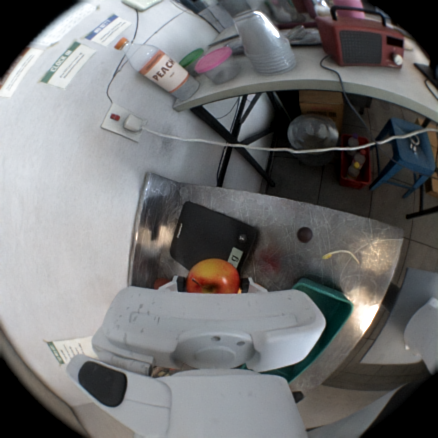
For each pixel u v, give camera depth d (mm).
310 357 176
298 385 194
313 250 249
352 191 832
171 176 483
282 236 283
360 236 204
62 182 218
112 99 247
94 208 303
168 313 110
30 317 121
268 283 286
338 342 185
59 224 228
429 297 122
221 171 679
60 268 234
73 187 245
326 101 617
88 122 225
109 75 204
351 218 216
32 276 158
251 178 957
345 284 207
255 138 748
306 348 84
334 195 904
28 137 109
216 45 339
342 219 226
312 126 701
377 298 164
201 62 245
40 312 158
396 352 134
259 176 1053
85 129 226
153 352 74
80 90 167
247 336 88
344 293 204
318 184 971
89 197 286
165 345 78
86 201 281
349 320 186
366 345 560
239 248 309
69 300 249
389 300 324
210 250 347
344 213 224
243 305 129
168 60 223
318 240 246
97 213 312
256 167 826
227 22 362
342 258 218
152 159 409
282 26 181
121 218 374
